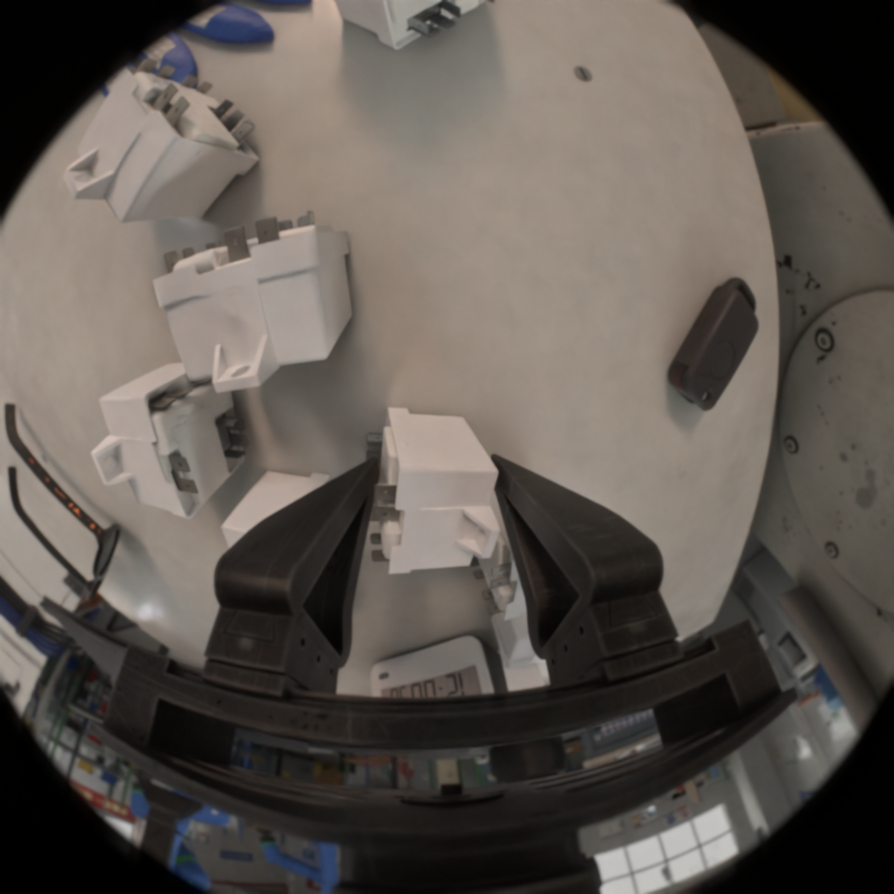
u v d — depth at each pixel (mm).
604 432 160
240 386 77
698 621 333
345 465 155
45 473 106
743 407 162
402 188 97
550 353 137
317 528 75
